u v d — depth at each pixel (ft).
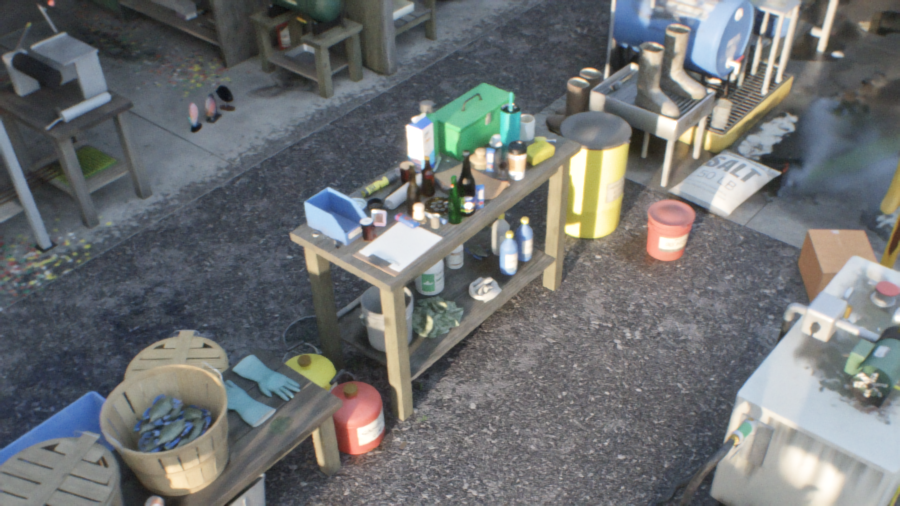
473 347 15.176
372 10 20.792
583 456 13.503
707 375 14.633
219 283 16.454
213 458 11.237
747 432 9.953
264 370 12.797
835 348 10.927
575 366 14.824
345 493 13.096
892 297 11.365
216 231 17.554
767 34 21.697
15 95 17.222
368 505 12.940
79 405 13.178
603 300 15.956
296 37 22.134
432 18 22.653
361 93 21.226
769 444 10.533
